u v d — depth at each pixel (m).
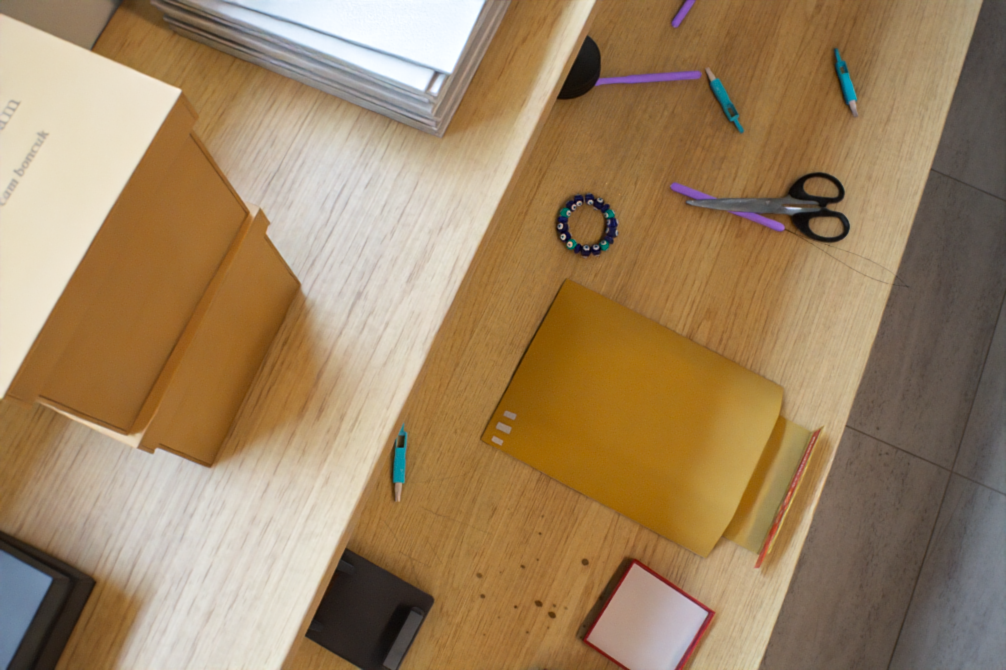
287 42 0.464
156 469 0.455
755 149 1.001
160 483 0.454
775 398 0.907
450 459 0.917
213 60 0.513
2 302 0.273
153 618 0.437
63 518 0.449
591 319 0.920
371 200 0.491
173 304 0.353
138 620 0.437
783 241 0.974
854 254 0.971
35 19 0.469
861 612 1.742
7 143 0.286
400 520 0.902
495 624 0.877
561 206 0.984
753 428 0.882
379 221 0.488
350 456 0.457
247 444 0.458
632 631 0.873
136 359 0.343
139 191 0.292
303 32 0.454
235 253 0.380
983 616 1.738
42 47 0.295
